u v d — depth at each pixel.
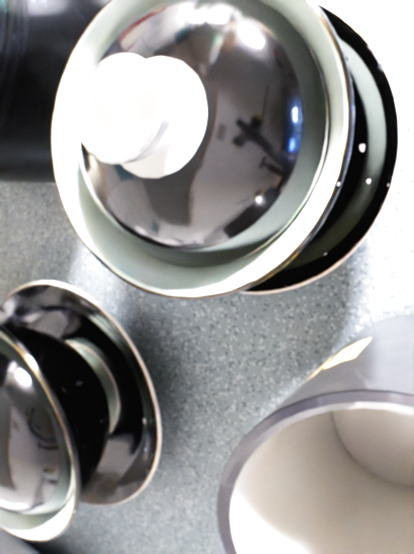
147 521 0.236
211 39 0.133
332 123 0.141
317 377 0.135
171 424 0.230
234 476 0.116
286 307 0.214
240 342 0.219
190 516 0.229
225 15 0.136
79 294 0.214
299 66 0.137
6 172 0.192
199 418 0.226
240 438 0.220
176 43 0.134
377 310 0.203
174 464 0.230
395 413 0.195
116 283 0.237
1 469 0.158
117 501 0.212
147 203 0.137
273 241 0.148
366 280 0.205
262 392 0.217
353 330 0.206
